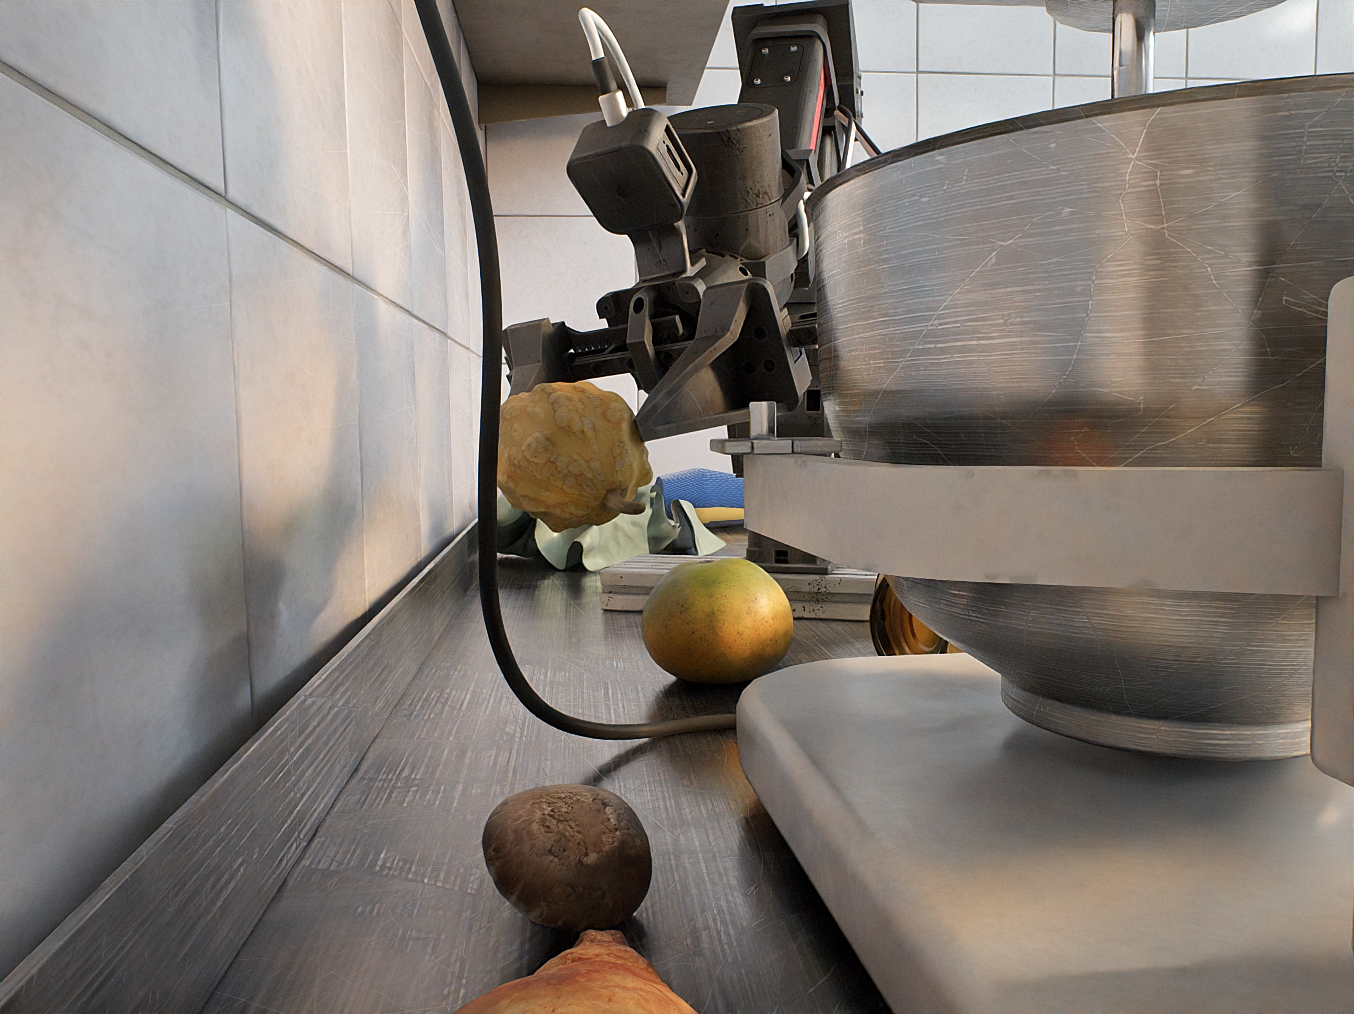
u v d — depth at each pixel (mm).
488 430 356
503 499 1028
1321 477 180
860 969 265
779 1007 249
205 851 255
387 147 661
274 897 310
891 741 323
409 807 380
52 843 228
